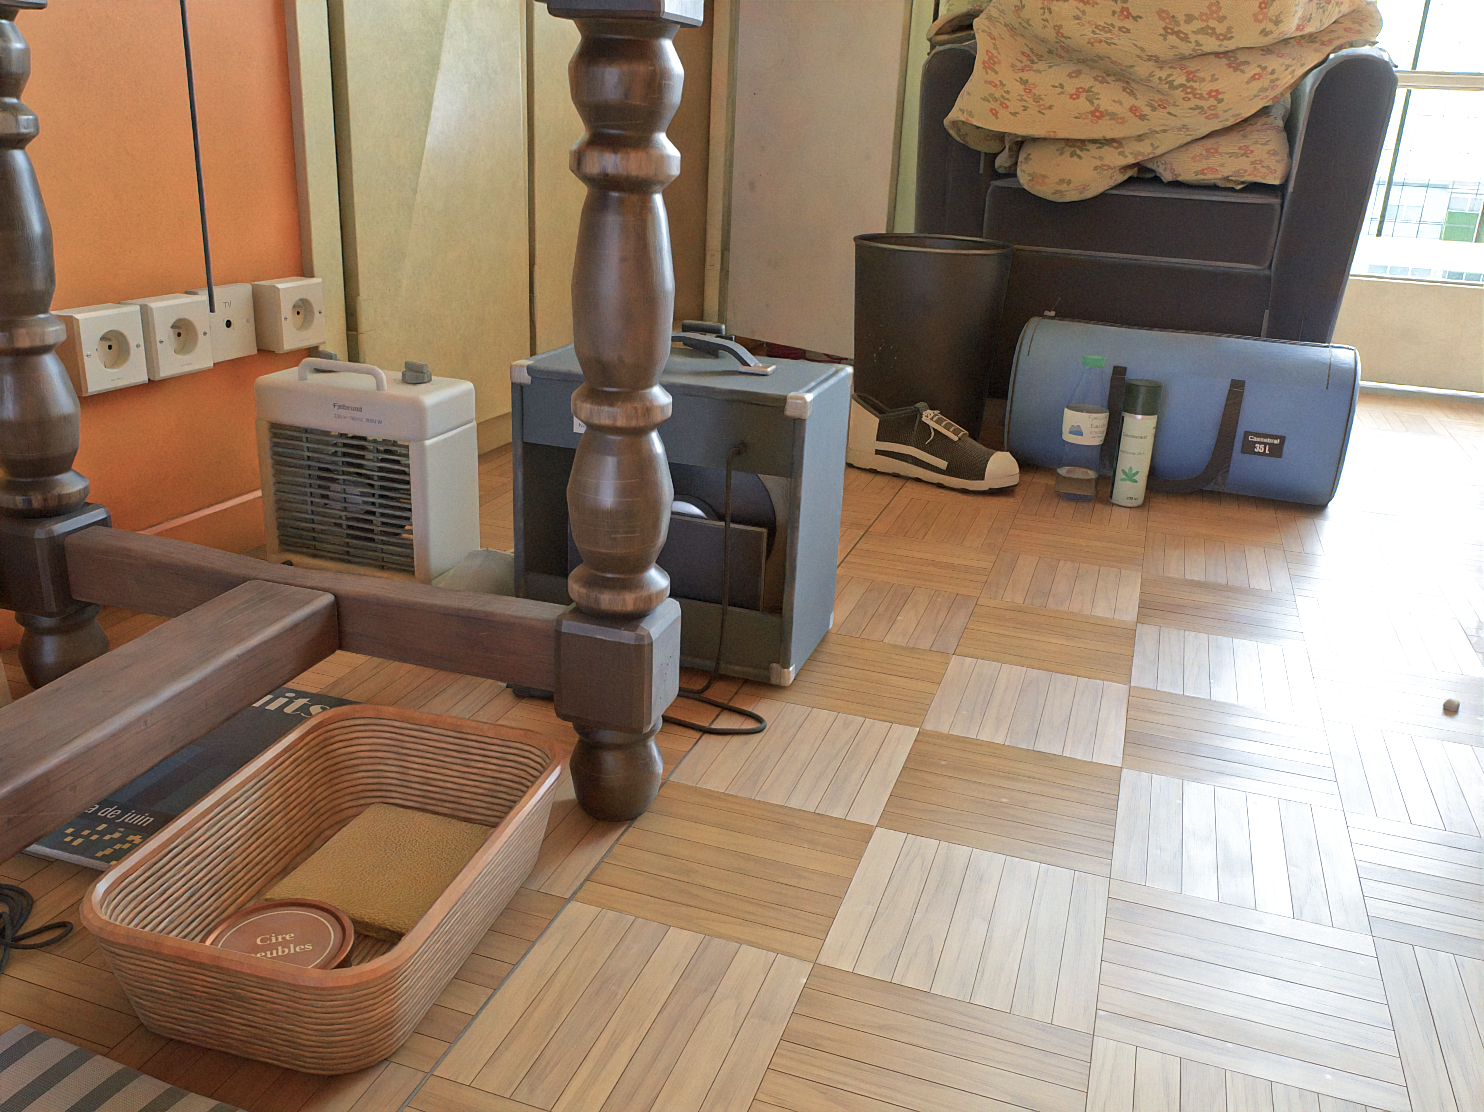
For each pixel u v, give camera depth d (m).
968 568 1.565
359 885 0.845
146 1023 0.727
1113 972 0.829
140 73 1.261
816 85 2.450
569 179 2.027
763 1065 0.733
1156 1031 0.776
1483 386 2.730
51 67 1.169
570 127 2.003
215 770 0.993
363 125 1.547
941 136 2.169
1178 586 1.537
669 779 1.041
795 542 1.150
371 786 0.956
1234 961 0.845
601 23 0.777
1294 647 1.370
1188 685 1.263
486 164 1.805
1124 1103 0.717
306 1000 0.669
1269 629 1.417
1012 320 2.223
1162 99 1.887
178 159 1.323
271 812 0.876
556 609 0.966
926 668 1.274
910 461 1.929
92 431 1.279
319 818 0.927
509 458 1.951
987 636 1.361
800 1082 0.722
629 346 0.842
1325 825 1.018
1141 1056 0.755
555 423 1.199
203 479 1.431
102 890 0.723
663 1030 0.758
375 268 1.614
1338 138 1.933
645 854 0.935
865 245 1.993
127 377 1.258
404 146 1.627
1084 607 1.456
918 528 1.709
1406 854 0.982
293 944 0.752
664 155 0.809
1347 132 1.926
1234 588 1.539
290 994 0.670
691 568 1.234
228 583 1.027
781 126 2.531
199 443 1.416
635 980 0.800
